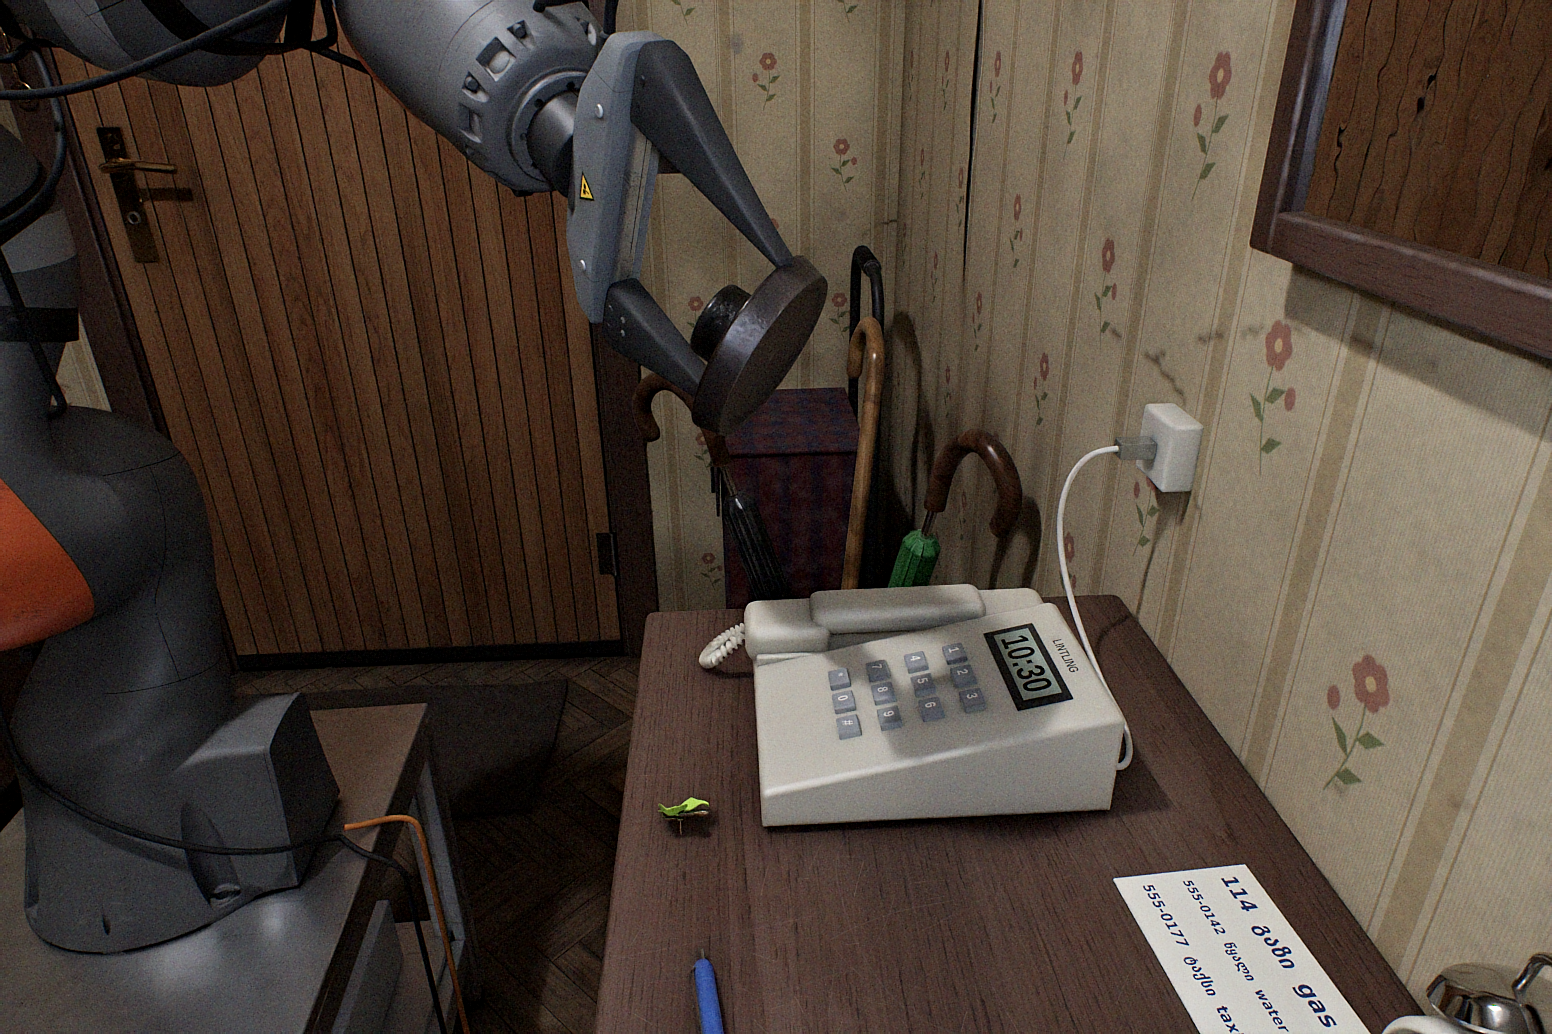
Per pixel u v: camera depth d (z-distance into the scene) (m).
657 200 1.702
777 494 1.517
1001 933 0.485
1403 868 0.457
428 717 1.153
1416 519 0.439
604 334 0.539
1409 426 0.442
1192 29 0.630
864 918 0.495
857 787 0.537
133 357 1.764
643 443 1.884
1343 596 0.494
